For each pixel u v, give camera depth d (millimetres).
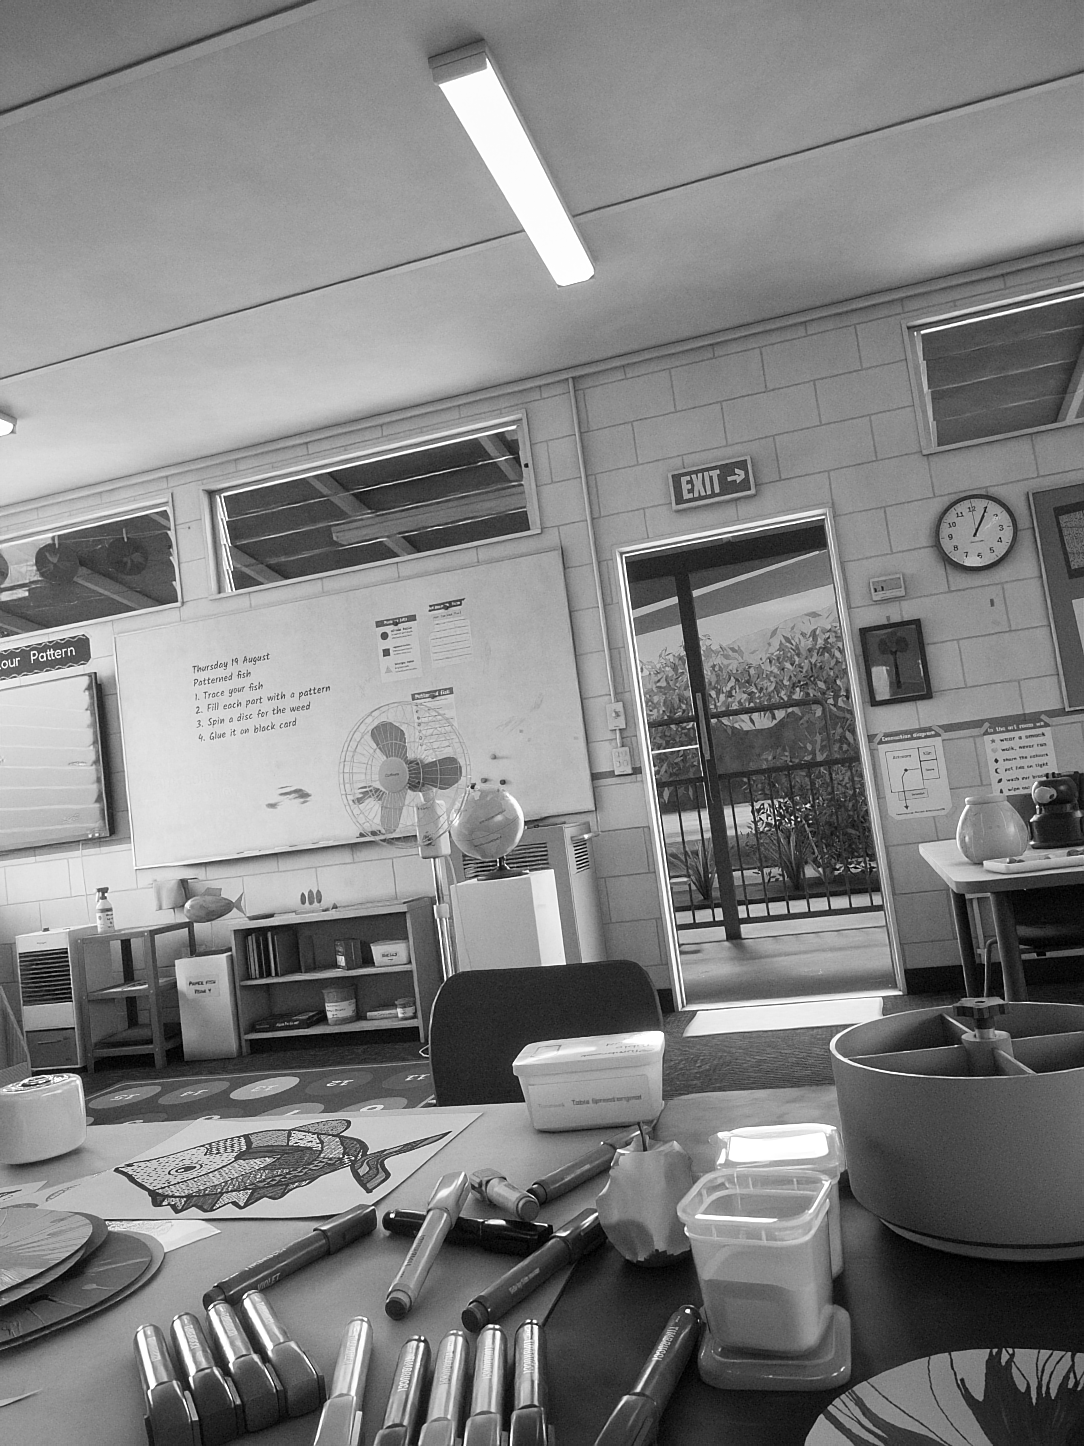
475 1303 580
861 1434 437
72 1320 649
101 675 5462
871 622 4429
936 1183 581
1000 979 4218
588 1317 578
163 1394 519
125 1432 521
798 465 4544
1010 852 2324
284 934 4959
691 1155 816
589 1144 874
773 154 3388
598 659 4743
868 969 4962
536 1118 916
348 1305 631
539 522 4843
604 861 4689
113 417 4719
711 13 2739
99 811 5334
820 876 9106
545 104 3008
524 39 2746
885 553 4428
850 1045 712
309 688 5116
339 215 3414
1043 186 3791
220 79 2748
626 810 4674
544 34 2737
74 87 2704
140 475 5422
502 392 4903
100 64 2644
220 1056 4832
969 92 3201
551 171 3326
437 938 4886
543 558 4824
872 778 4389
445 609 4926
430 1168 866
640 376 4756
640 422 4745
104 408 4615
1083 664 4188
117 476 5434
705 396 4670
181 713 5305
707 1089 3305
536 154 3181
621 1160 639
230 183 3179
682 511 4673
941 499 4378
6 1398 571
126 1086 4438
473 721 4877
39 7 2447
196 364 4315
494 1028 1415
